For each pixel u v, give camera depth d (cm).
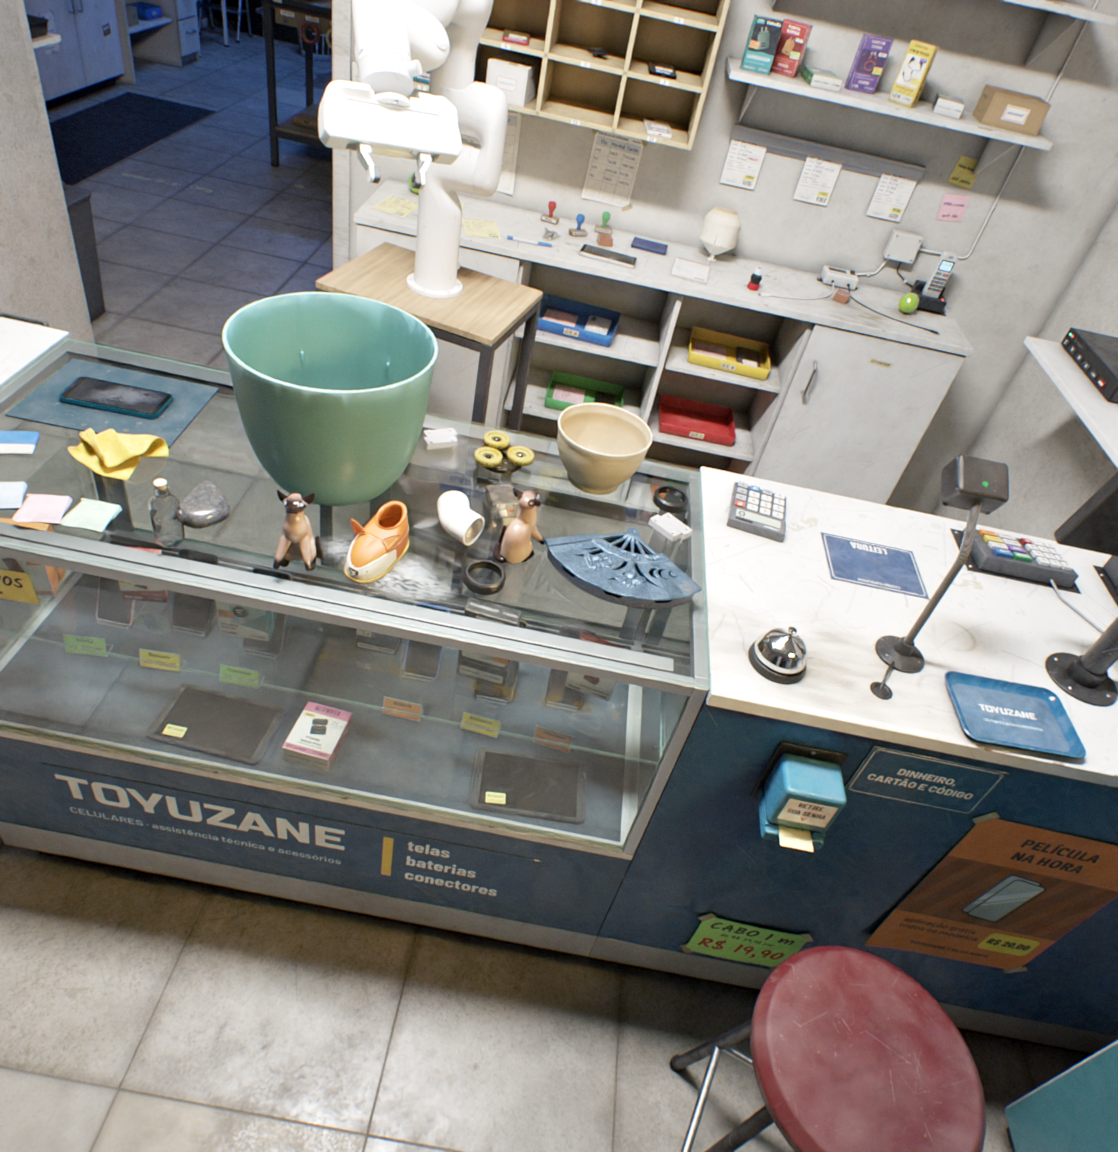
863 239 257.5
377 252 197.4
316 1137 146.3
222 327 353.6
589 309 272.0
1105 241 245.1
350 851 152.2
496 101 159.9
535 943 167.6
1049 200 244.8
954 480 111.6
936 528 154.0
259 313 123.9
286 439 114.4
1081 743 115.9
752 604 128.2
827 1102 103.6
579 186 256.6
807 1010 111.8
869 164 242.1
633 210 259.5
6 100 244.4
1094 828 124.2
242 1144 143.7
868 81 222.5
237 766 142.2
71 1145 139.5
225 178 483.4
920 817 127.1
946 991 162.1
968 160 240.3
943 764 118.2
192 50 648.6
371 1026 161.2
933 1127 103.6
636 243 253.7
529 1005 169.2
